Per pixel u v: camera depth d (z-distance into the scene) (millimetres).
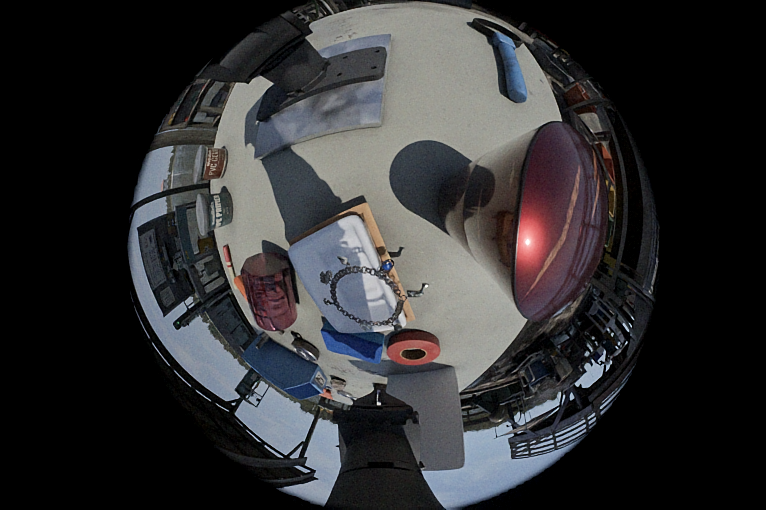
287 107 89
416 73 76
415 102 96
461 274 157
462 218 68
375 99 89
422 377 234
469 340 197
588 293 933
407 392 208
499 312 172
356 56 53
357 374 288
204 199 89
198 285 714
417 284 167
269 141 107
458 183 74
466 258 150
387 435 52
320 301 135
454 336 195
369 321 131
